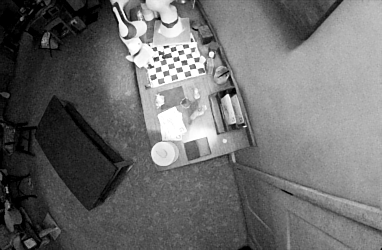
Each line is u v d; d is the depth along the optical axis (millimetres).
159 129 923
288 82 428
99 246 1446
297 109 419
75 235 1460
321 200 322
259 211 997
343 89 221
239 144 903
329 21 188
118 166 1248
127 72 1776
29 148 1656
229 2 587
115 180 1437
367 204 155
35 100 1776
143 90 960
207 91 952
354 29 137
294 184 489
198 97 933
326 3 157
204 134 915
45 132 1237
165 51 999
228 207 1534
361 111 182
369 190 157
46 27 1379
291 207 533
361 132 189
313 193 364
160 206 1547
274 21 372
